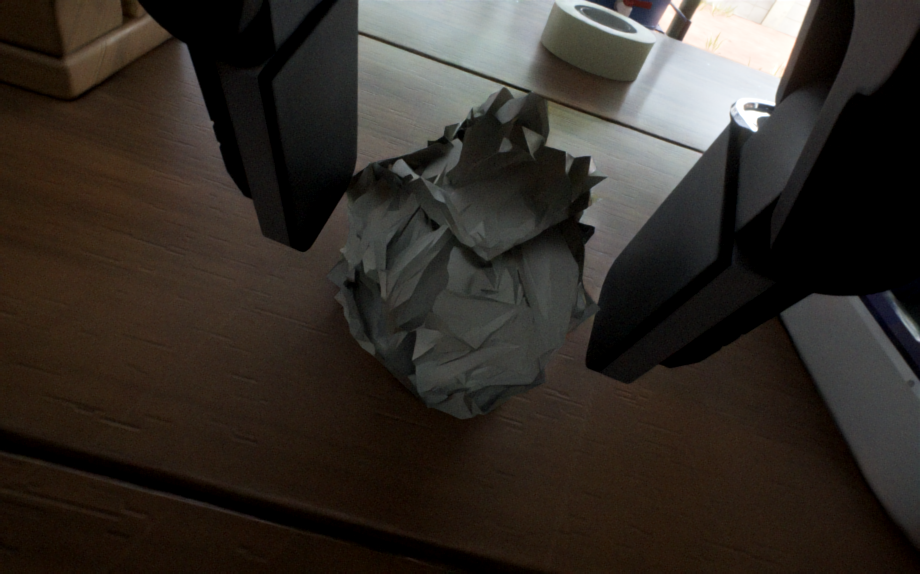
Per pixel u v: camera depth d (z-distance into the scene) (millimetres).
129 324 82
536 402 94
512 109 71
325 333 92
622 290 82
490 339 78
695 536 84
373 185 87
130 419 72
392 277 69
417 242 71
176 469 69
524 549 74
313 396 82
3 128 107
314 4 61
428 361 82
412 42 213
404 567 68
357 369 88
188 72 144
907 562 92
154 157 114
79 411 71
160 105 129
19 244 87
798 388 119
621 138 202
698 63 339
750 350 125
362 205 84
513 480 82
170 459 69
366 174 91
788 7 8540
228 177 116
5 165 99
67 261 88
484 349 79
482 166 70
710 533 85
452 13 260
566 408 95
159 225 99
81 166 105
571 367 103
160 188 107
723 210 57
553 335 76
